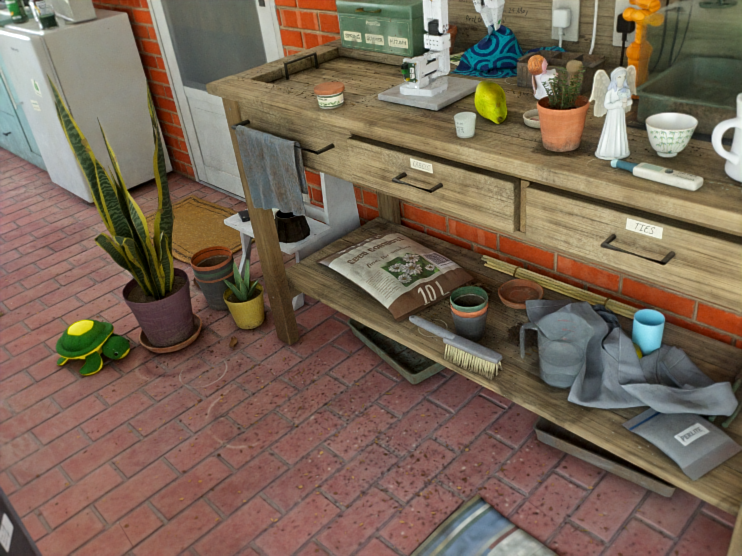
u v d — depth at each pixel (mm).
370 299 2022
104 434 1999
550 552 1508
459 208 1367
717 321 1739
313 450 1857
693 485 1347
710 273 1039
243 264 2636
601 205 1132
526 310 1873
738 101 993
